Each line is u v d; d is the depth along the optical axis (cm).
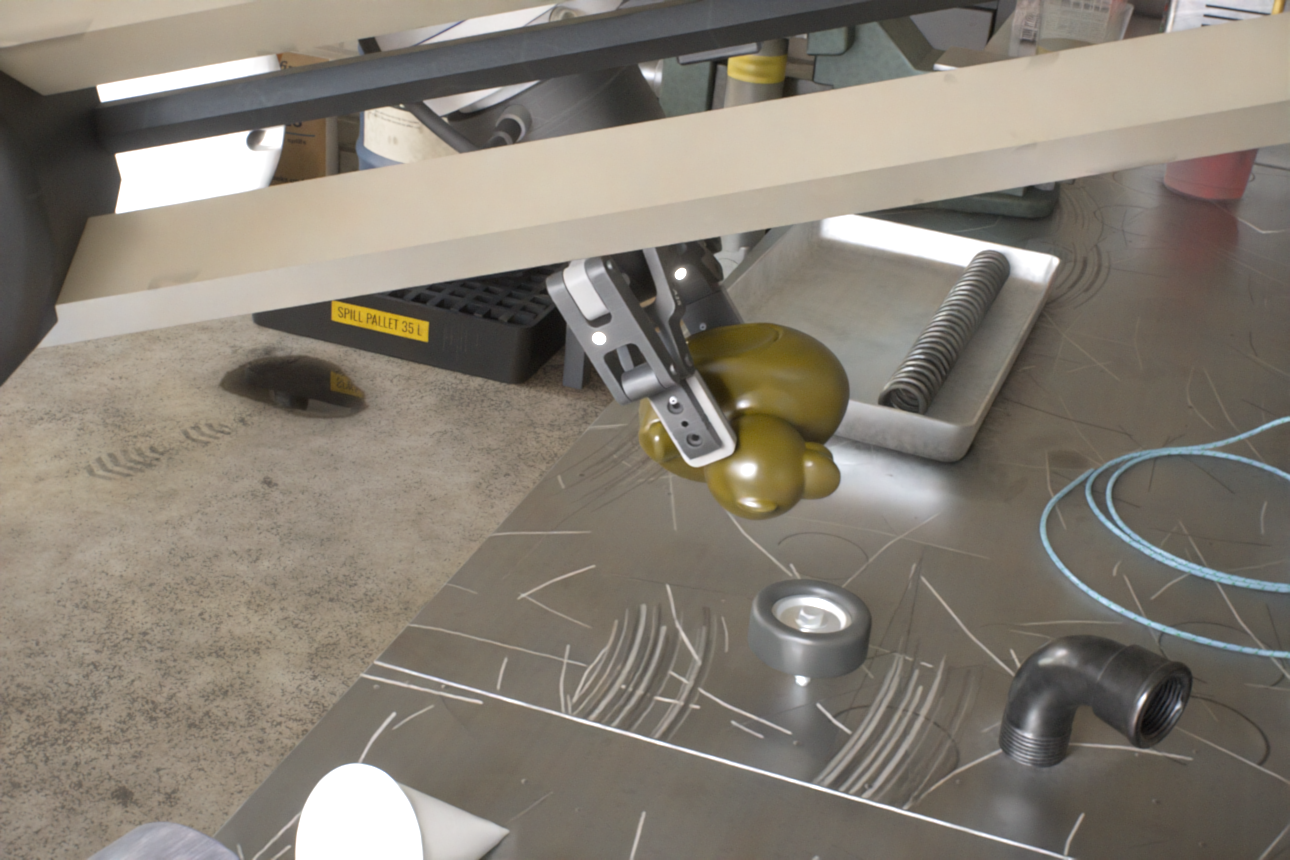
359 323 335.4
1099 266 150.7
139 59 14.5
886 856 78.3
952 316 127.8
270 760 224.1
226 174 49.3
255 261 14.9
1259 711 91.4
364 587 262.8
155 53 14.4
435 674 87.9
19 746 222.2
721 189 14.5
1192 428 122.4
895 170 14.4
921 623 96.2
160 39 14.3
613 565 98.9
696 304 76.7
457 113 68.9
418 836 68.2
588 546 100.6
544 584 96.5
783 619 88.4
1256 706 91.8
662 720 86.1
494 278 343.9
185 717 230.5
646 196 14.6
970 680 91.6
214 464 293.0
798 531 104.3
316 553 270.3
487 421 316.2
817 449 72.5
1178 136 14.4
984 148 14.3
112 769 219.7
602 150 14.8
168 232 15.1
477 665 88.9
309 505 283.4
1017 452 116.5
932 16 282.5
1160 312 142.1
